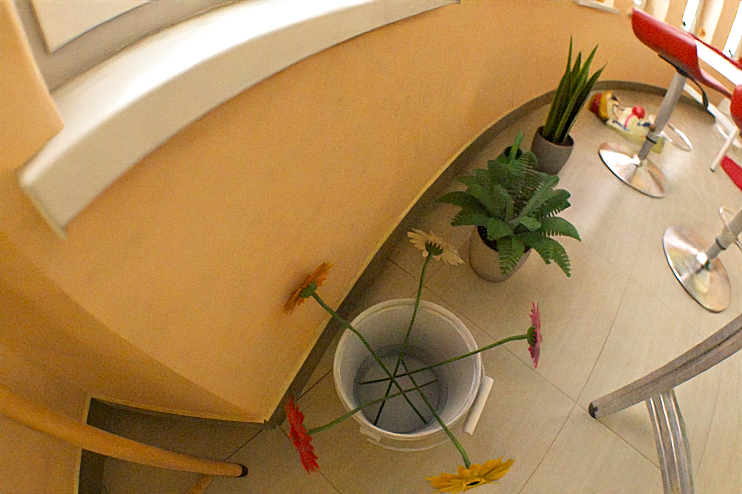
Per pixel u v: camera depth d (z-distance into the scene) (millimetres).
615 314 683
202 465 352
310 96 311
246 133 255
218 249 277
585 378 592
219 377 338
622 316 678
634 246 821
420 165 744
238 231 296
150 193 189
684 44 518
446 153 871
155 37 233
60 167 100
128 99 121
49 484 288
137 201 181
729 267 756
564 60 1235
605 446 493
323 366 635
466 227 866
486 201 600
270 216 336
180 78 140
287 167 330
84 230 147
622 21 1228
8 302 157
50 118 103
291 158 330
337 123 381
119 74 158
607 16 1154
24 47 69
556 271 771
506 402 577
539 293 732
